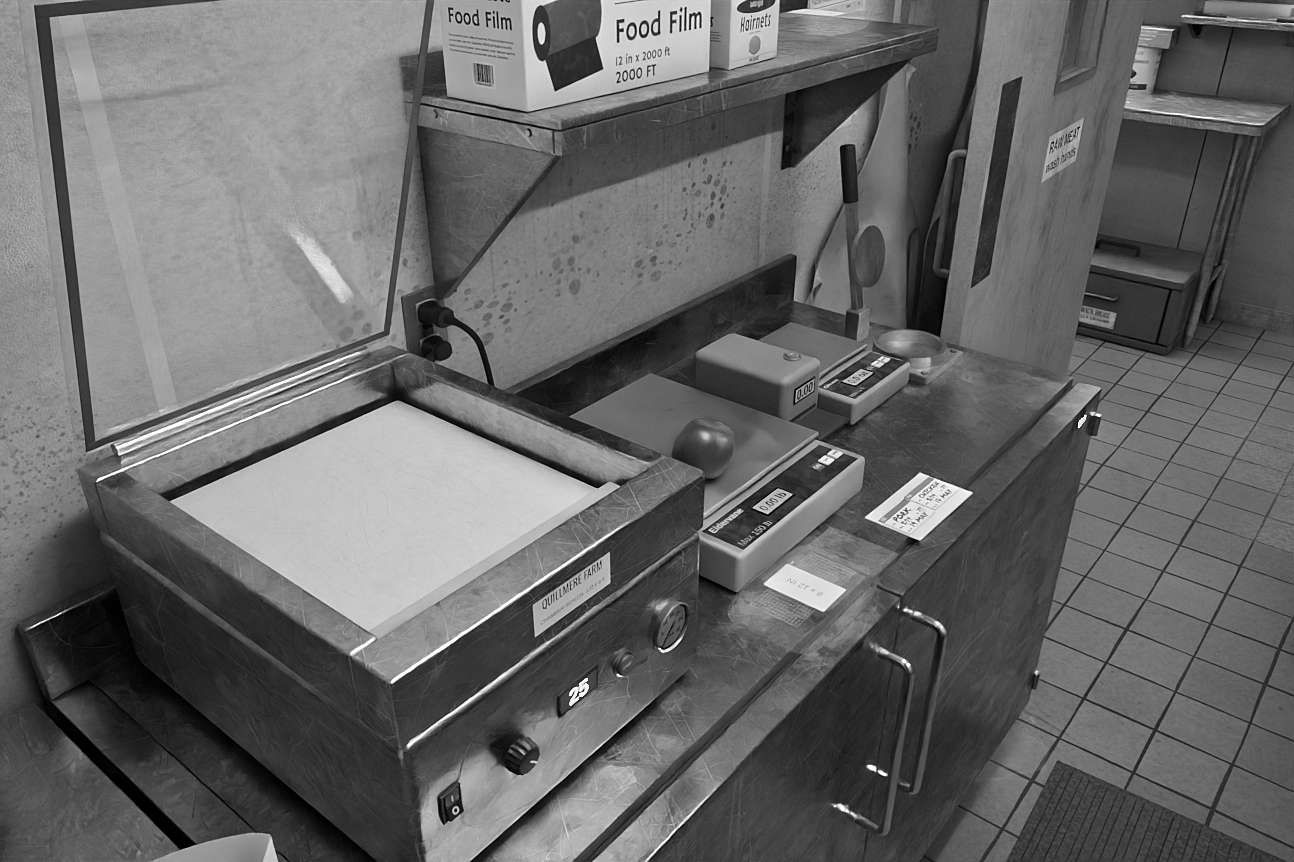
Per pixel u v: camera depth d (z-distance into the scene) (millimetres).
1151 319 4055
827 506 1425
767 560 1327
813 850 1338
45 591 1122
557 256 1599
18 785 1034
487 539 1024
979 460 1592
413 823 852
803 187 2117
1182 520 3061
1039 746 2279
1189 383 3867
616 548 958
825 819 1337
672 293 1869
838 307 2371
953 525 1445
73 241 885
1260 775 2206
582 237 1631
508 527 1043
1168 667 2502
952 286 2106
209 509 1073
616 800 1015
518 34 1134
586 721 1011
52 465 1086
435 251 1391
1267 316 4284
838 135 2164
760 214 2020
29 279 1013
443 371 1248
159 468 1079
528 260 1552
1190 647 2566
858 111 2200
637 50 1276
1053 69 2118
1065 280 2698
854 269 1849
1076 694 2422
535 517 1059
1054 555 1935
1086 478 3271
